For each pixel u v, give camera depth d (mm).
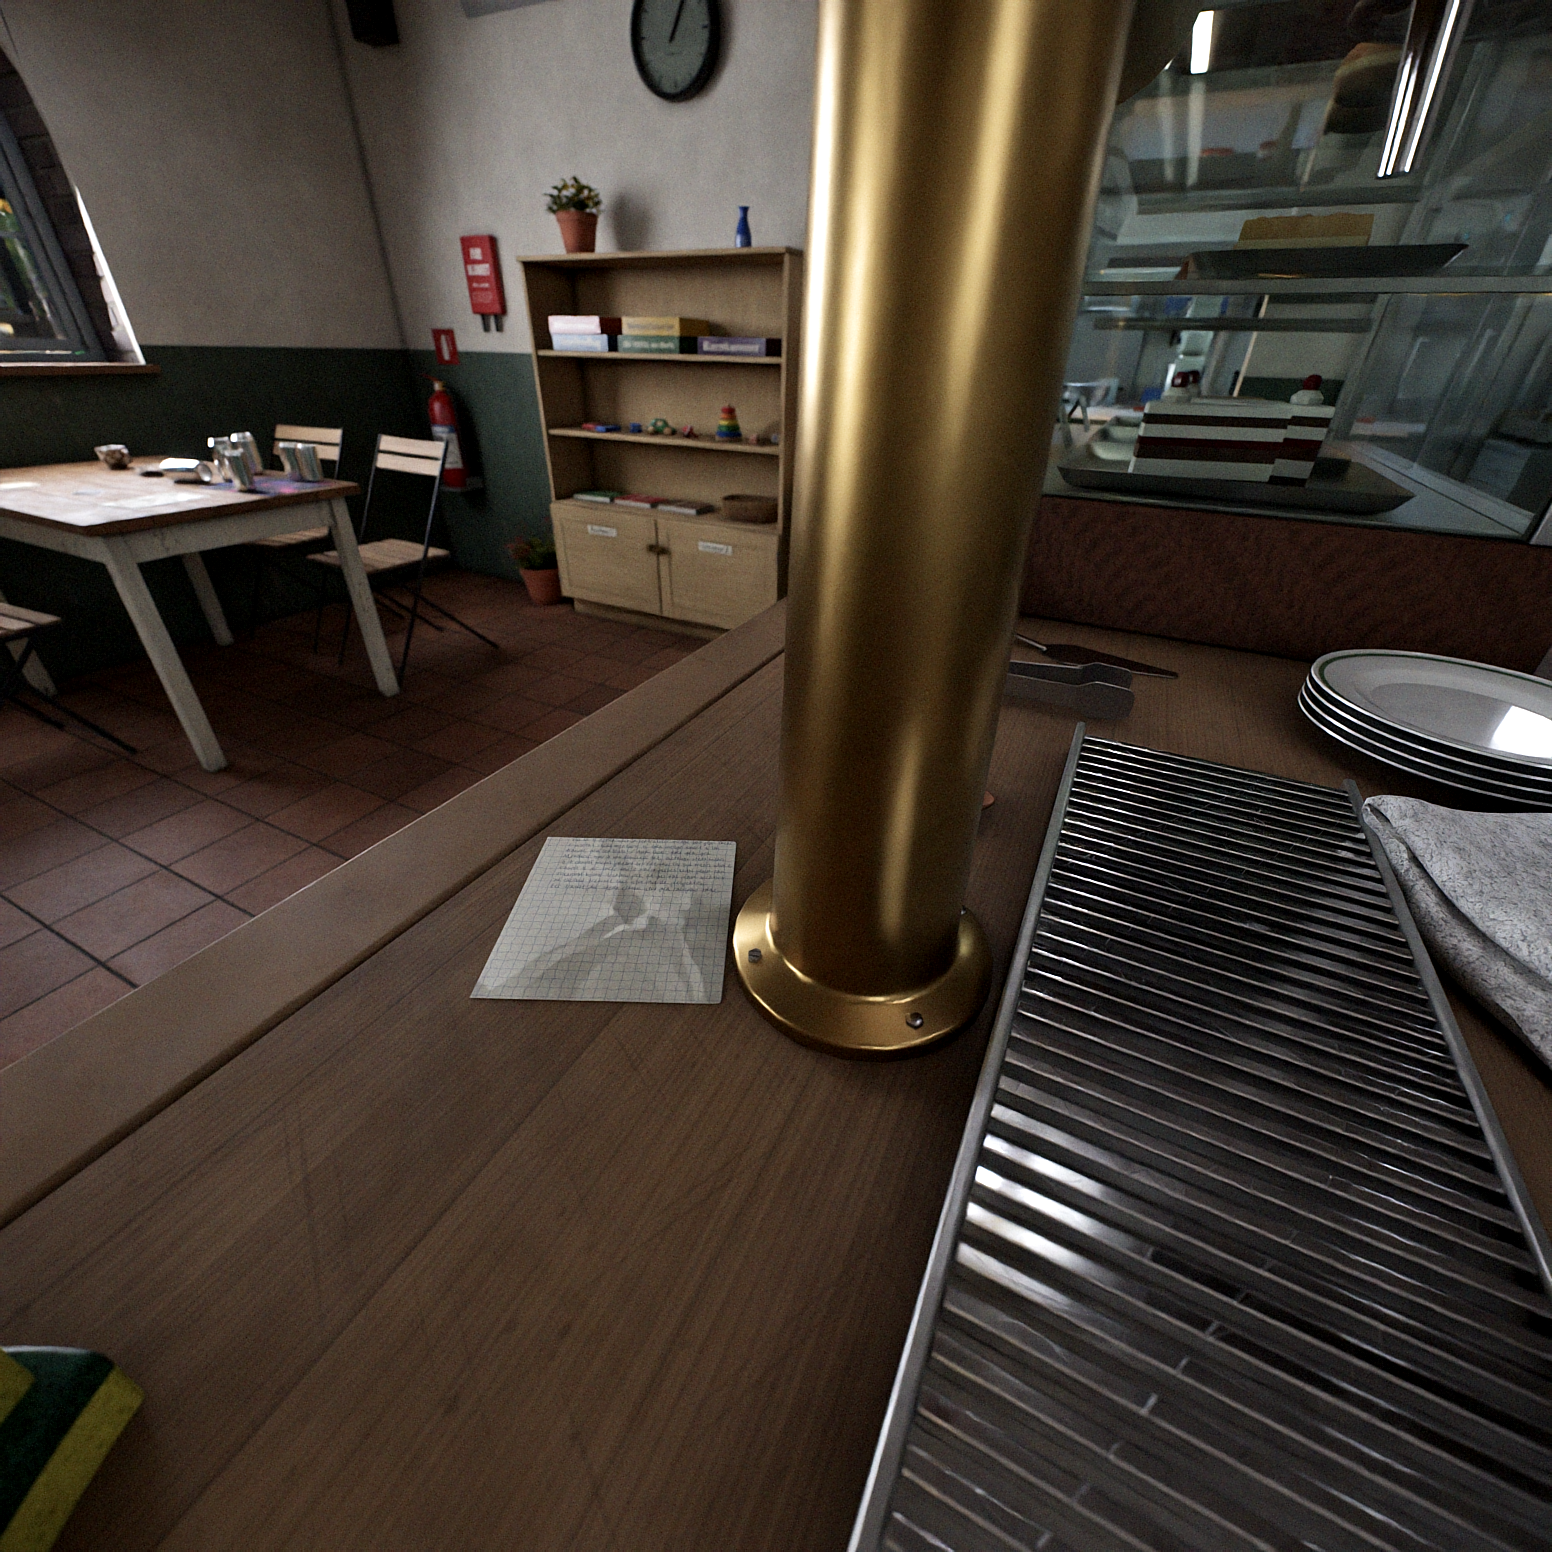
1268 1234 199
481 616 3437
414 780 2141
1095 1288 188
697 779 447
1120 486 686
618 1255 212
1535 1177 239
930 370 168
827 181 166
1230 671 624
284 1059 267
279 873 1756
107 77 2405
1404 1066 248
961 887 270
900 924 259
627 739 490
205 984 297
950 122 146
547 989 298
